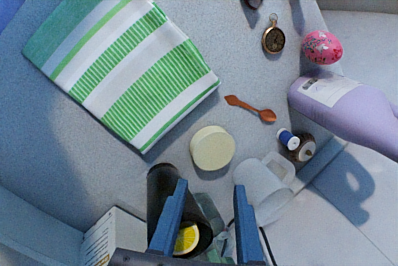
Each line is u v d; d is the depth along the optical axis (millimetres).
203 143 355
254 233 177
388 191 348
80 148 319
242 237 173
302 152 431
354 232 351
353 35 675
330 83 325
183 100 316
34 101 265
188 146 379
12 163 289
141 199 399
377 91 271
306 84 355
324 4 878
